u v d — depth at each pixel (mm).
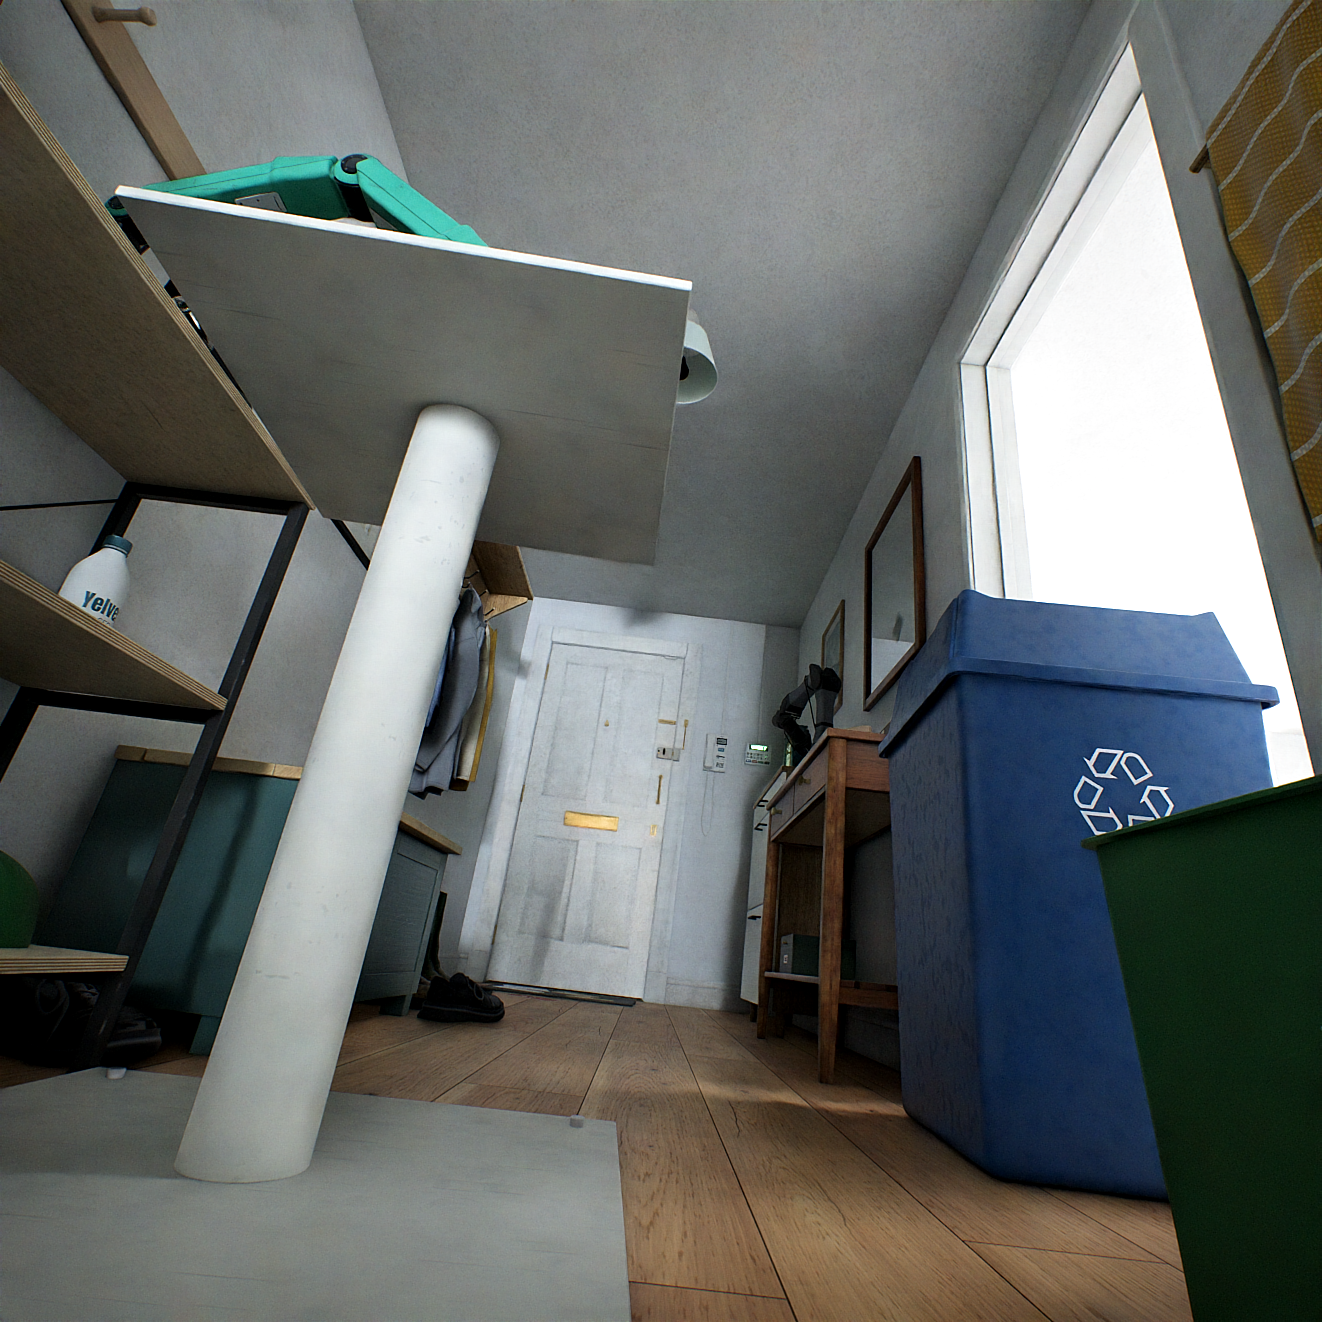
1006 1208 781
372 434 939
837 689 2594
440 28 1786
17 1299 366
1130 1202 865
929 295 2326
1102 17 1535
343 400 884
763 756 4311
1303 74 825
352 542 2063
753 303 2434
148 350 920
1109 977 965
